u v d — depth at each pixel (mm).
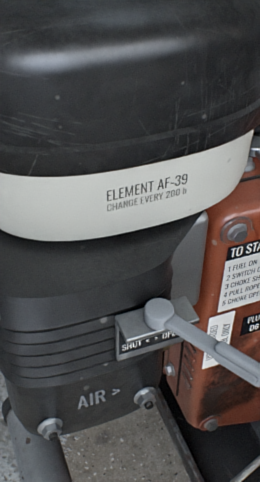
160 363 363
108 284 292
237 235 337
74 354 311
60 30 233
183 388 469
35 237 298
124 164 265
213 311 388
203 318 396
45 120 246
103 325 303
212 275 366
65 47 231
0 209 291
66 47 231
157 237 312
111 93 244
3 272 295
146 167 278
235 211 339
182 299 309
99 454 646
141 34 238
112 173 274
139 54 239
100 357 321
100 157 259
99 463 638
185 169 289
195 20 246
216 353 275
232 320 399
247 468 361
